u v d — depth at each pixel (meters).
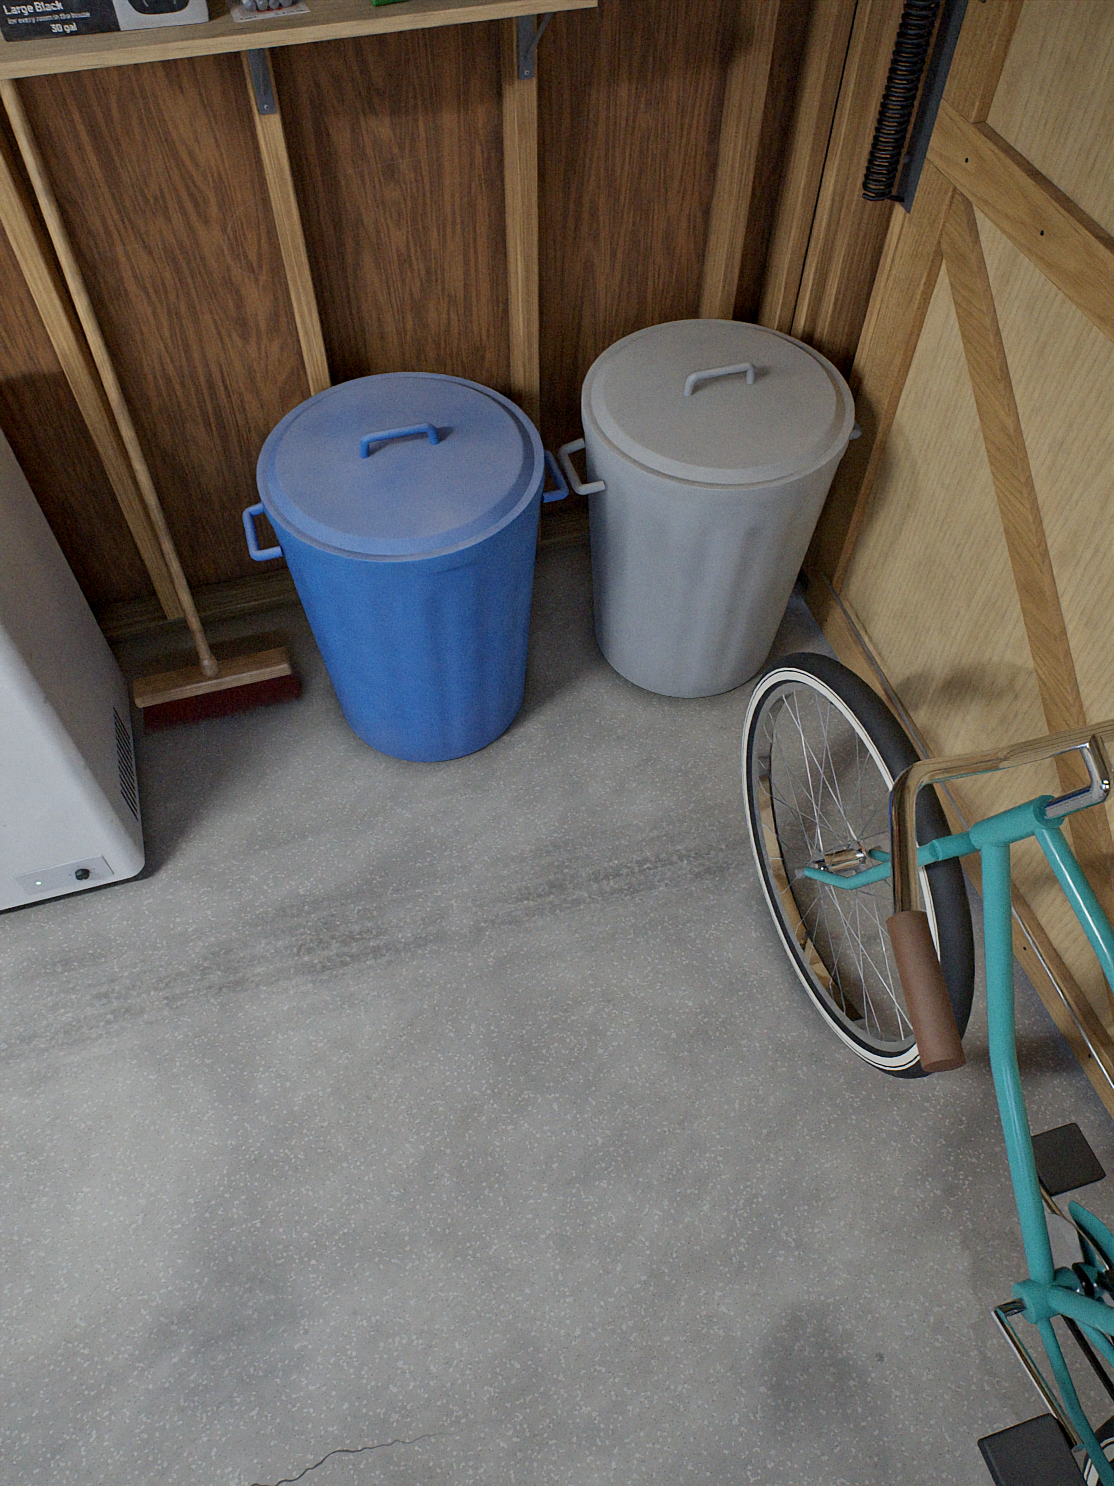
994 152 1.526
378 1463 1.538
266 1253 1.695
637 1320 1.643
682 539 1.922
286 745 2.256
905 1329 1.638
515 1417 1.570
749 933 2.014
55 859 1.917
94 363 1.989
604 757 2.242
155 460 2.183
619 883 2.073
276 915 2.031
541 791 2.193
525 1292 1.664
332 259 1.968
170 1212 1.729
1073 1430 1.257
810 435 1.864
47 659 1.701
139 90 1.672
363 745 2.257
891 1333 1.635
